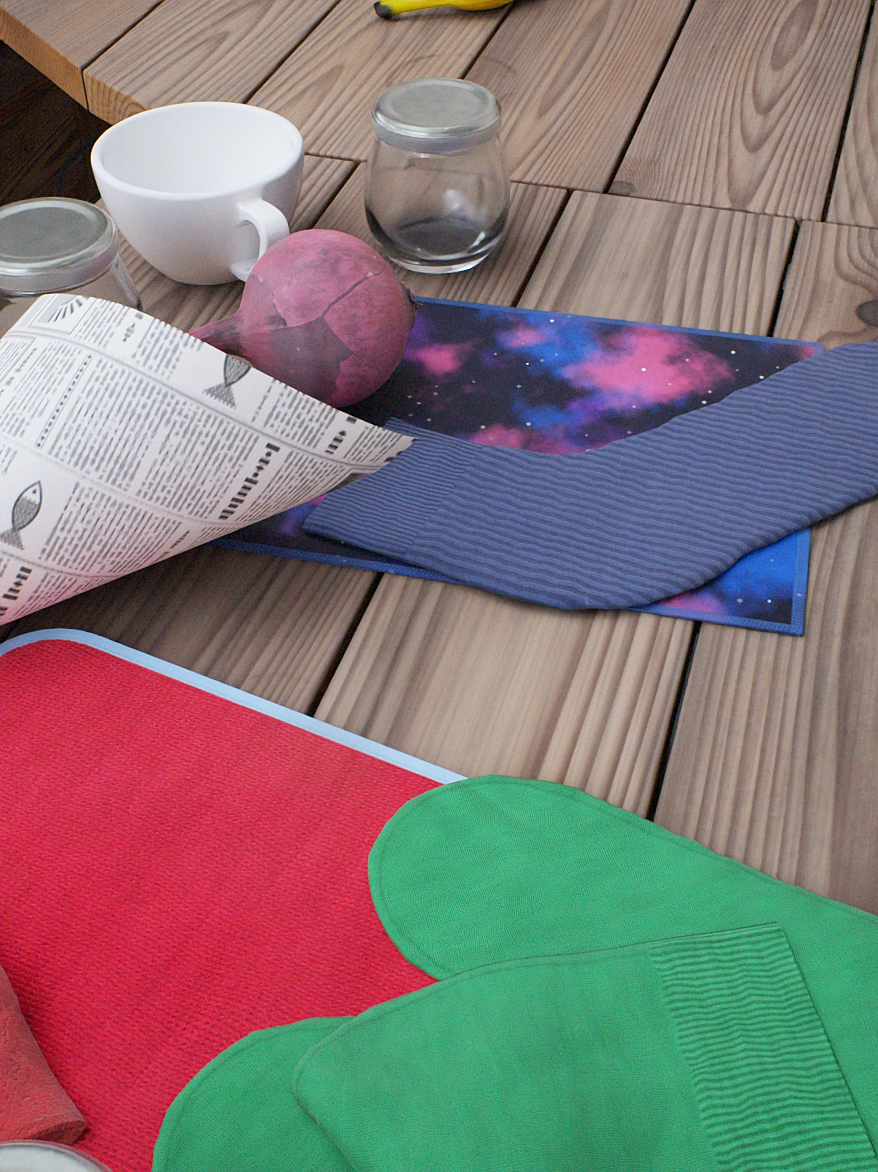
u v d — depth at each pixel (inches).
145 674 19.81
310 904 17.00
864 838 17.82
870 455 23.16
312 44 36.11
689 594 21.01
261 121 28.08
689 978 16.01
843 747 18.91
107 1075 15.44
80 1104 15.20
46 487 18.75
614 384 24.97
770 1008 15.74
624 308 26.90
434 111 26.37
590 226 29.20
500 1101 14.55
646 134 32.22
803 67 34.73
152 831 17.82
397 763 18.58
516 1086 14.69
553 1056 15.08
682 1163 14.56
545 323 26.43
